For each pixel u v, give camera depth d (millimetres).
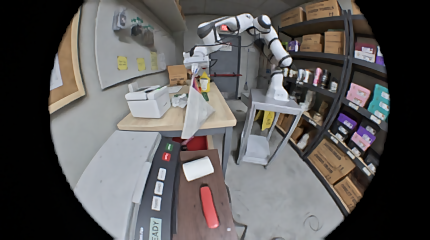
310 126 1121
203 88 803
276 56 537
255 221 358
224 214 160
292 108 523
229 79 2729
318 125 711
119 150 175
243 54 2393
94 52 132
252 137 1124
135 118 388
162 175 188
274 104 571
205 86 793
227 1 1165
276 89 642
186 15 1629
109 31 167
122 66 347
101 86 216
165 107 457
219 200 207
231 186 738
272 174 805
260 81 2692
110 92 285
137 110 370
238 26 405
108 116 267
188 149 959
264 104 583
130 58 408
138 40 442
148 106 365
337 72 565
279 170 832
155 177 172
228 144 509
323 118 808
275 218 332
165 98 458
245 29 456
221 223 130
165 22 800
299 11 575
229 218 146
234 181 791
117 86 338
